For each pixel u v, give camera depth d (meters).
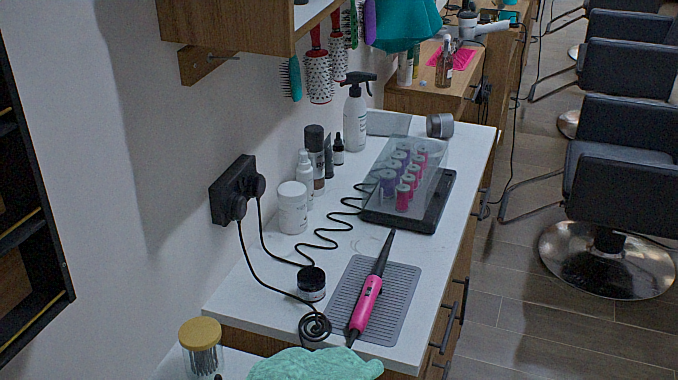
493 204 3.240
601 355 2.385
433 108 2.361
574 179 2.419
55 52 0.793
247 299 1.318
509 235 3.018
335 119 1.902
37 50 0.765
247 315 1.278
